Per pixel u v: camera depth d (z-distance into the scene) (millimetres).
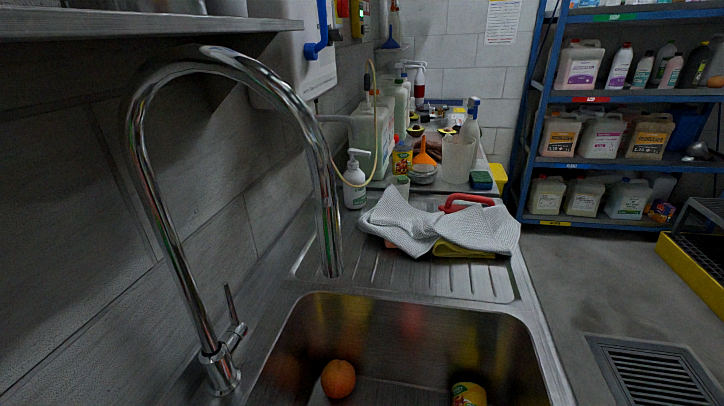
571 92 1892
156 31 232
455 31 2292
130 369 412
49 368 321
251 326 628
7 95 277
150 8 308
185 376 490
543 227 2477
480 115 2525
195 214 512
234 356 571
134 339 416
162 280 455
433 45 2362
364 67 1680
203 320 453
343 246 860
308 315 724
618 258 2121
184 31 258
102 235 366
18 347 295
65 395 338
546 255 2178
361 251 833
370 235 901
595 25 2115
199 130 509
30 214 298
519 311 633
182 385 485
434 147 1409
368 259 807
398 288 712
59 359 330
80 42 331
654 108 2266
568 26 2146
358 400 752
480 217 869
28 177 295
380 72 2188
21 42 284
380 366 774
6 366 288
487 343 674
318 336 762
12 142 282
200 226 525
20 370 298
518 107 2442
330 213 314
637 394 1354
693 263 1839
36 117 298
